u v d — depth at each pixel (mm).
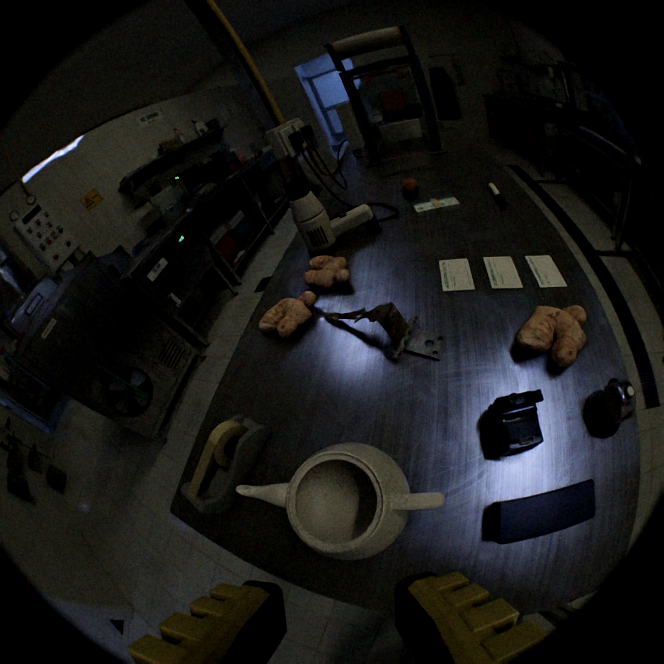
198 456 372
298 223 531
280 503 237
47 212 767
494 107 2316
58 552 712
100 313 1146
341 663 417
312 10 1532
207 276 2467
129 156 1658
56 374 888
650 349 530
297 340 446
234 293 2260
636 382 538
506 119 2076
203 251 1883
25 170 1190
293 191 475
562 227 1228
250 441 314
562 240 328
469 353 303
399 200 627
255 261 2576
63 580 476
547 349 235
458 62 1909
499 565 142
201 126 2262
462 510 199
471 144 762
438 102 2631
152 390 1609
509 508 158
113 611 555
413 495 176
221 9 904
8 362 3943
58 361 904
